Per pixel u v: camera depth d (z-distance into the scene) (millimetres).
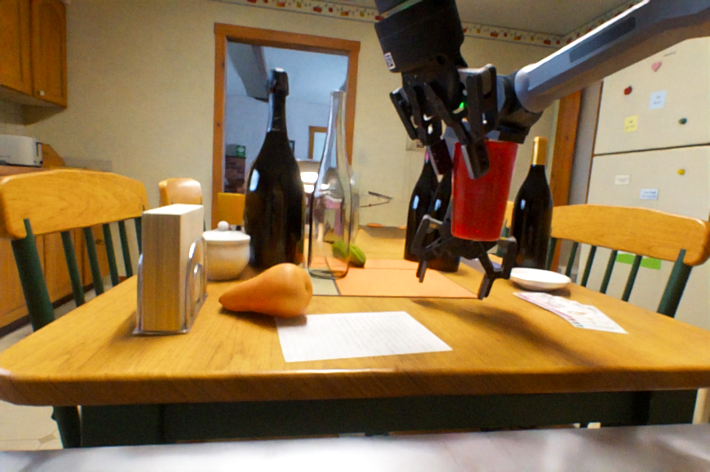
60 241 2373
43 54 2556
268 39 3043
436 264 805
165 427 397
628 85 1935
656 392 475
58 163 2810
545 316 546
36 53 2485
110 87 2923
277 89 703
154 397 317
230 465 290
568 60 390
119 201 706
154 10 2906
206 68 3014
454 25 330
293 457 303
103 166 2964
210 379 323
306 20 3087
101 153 2970
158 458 293
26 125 2866
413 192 894
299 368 343
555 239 951
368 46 3190
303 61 5062
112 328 404
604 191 2054
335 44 3129
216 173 3109
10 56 2264
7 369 310
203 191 3125
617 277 1948
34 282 475
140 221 798
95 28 2859
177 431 400
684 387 406
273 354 368
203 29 2976
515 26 3368
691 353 441
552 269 3560
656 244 672
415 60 335
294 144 7582
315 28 3106
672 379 401
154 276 388
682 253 622
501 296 641
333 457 306
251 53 4881
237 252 623
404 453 316
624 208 754
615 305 631
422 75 367
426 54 330
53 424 1368
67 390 306
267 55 4918
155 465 285
